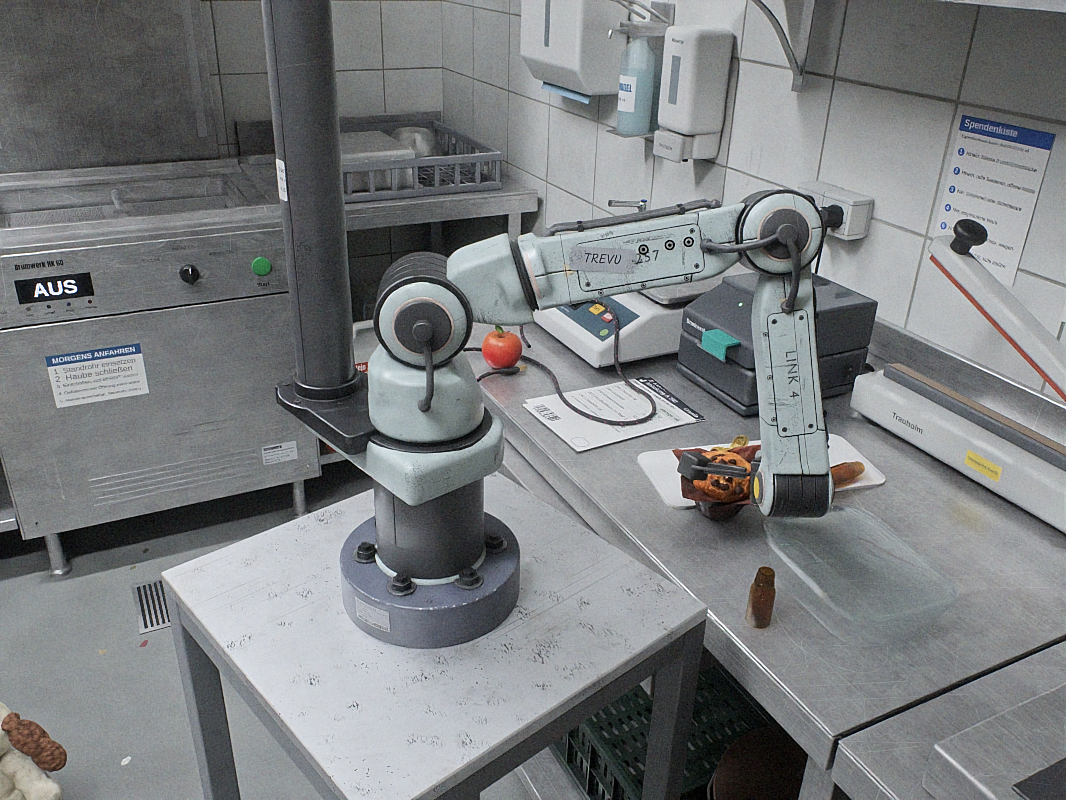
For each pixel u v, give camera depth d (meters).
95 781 1.796
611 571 0.926
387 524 0.814
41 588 2.306
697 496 1.025
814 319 0.757
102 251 2.031
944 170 1.364
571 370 1.419
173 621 0.919
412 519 0.797
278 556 0.931
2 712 1.603
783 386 0.753
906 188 1.432
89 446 2.206
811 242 0.716
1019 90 1.237
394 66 2.916
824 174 1.580
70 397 2.137
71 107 2.457
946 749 0.696
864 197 1.492
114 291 2.078
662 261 0.729
